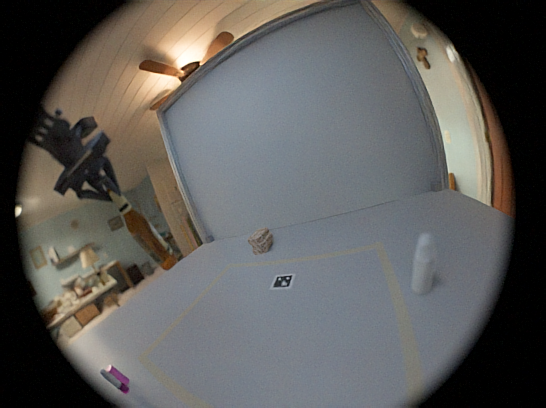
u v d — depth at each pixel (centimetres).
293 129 61.6
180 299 42.8
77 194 16.4
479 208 21.5
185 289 48.4
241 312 31.6
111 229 288.3
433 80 72.1
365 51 38.8
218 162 79.5
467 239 18.4
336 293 27.7
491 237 13.3
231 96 65.6
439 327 10.6
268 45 51.0
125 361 18.6
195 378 16.5
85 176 18.0
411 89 37.4
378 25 30.1
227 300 37.3
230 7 50.8
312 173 64.7
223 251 73.4
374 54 37.8
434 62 57.3
